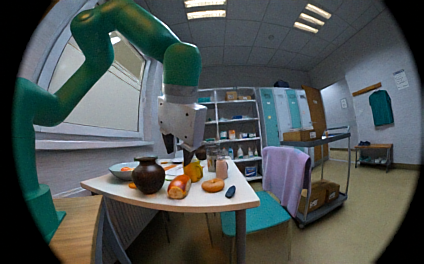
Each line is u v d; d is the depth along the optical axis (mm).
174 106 216
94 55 128
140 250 438
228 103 2032
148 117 1239
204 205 256
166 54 162
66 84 111
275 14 1058
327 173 1393
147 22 126
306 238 459
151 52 166
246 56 2150
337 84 2293
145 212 704
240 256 253
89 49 107
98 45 118
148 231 679
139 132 1105
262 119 1902
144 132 1216
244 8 1030
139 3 643
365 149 1037
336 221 454
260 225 400
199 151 899
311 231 502
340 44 1197
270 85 2456
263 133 1900
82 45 89
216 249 561
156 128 1345
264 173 810
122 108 861
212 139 1937
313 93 2141
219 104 2055
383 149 646
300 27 1199
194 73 188
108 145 543
